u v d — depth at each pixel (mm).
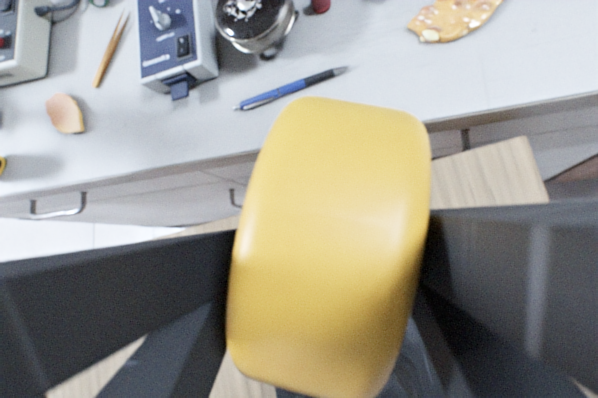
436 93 365
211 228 497
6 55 515
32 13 532
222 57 454
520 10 349
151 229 1557
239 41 383
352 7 406
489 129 469
